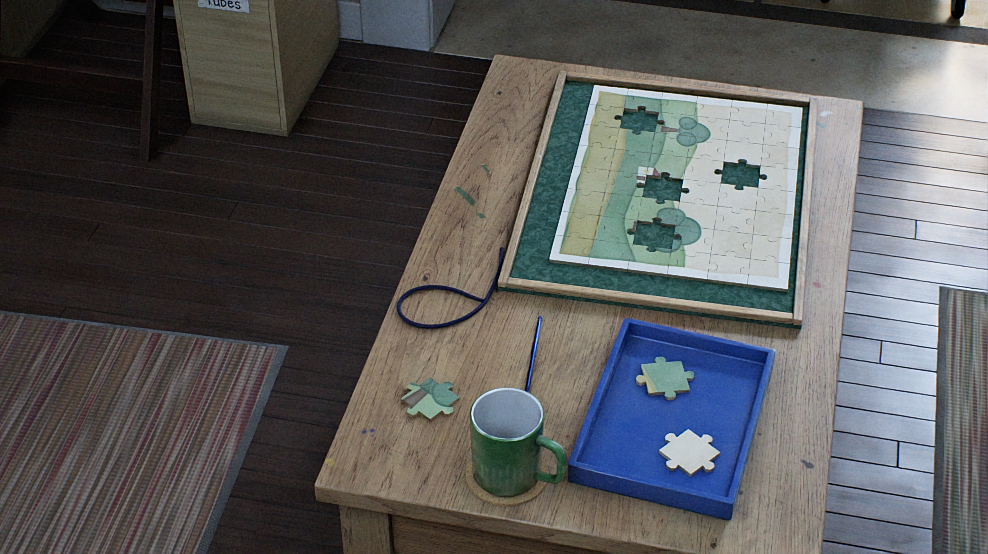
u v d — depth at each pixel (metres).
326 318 2.707
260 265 2.812
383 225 2.898
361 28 3.346
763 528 1.766
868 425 2.522
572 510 1.784
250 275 2.791
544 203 2.196
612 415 1.884
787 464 1.838
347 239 2.868
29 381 2.581
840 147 2.308
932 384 2.593
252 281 2.779
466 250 2.128
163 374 2.594
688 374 1.930
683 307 2.025
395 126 3.133
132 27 3.404
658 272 2.078
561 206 2.191
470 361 1.966
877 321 2.708
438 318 2.025
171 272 2.796
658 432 1.864
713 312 2.021
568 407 1.907
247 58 3.004
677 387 1.913
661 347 1.973
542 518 1.775
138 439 2.484
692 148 2.286
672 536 1.757
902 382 2.596
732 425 1.873
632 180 2.228
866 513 2.384
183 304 2.733
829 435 1.874
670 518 1.776
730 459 1.832
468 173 2.257
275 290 2.761
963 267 2.816
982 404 2.550
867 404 2.558
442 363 1.963
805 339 1.999
